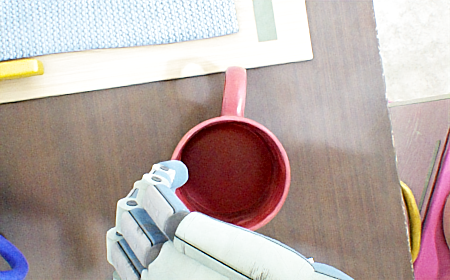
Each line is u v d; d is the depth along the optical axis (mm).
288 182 389
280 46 483
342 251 487
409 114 1133
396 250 488
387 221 488
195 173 481
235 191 482
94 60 479
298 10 483
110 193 483
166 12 477
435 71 1529
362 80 489
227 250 206
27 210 482
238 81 405
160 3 477
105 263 483
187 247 213
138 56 480
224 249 206
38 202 482
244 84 406
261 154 483
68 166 483
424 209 929
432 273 899
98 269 483
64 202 483
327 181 487
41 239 482
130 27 476
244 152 482
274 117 487
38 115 483
